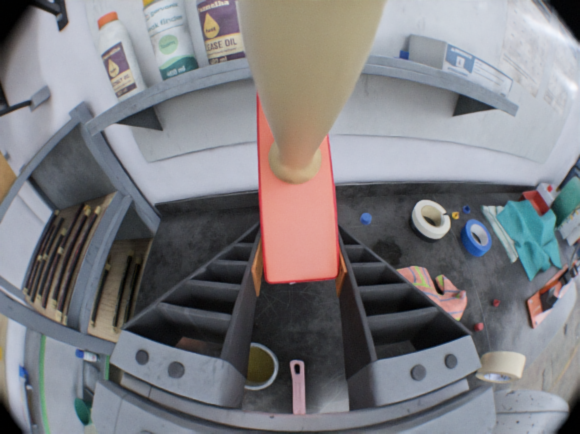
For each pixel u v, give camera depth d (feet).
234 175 1.773
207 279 0.239
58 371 1.293
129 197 1.579
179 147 1.411
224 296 0.213
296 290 1.470
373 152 1.610
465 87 0.611
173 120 1.211
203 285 0.203
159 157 1.455
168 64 0.654
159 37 0.522
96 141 1.067
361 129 1.378
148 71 0.859
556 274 0.888
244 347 0.185
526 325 0.813
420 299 0.185
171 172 1.666
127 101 0.646
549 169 1.369
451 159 1.607
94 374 2.046
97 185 1.515
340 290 0.252
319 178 0.253
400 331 0.182
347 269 0.230
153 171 1.625
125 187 1.510
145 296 1.467
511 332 0.860
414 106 1.172
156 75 0.901
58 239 1.232
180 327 0.194
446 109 1.136
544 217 1.368
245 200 1.945
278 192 0.253
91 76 0.721
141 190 1.799
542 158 1.212
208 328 0.183
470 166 1.653
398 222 1.761
